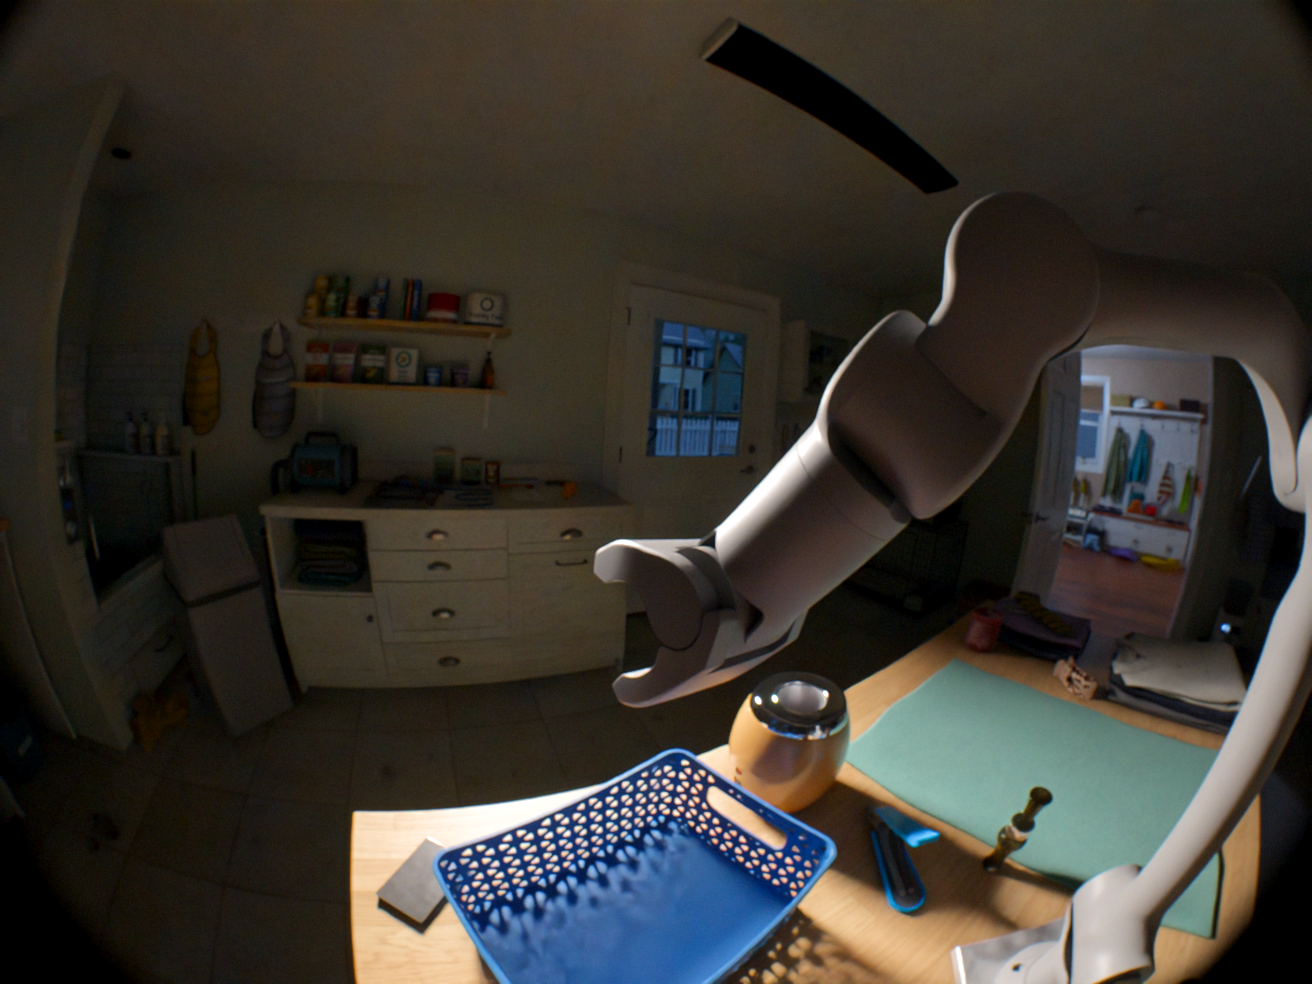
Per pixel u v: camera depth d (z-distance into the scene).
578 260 2.297
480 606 1.656
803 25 0.822
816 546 0.173
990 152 1.139
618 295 2.403
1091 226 1.301
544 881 0.258
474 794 1.071
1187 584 1.119
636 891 0.258
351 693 1.410
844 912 0.213
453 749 1.270
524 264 2.166
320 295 1.551
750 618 0.203
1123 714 0.333
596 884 0.263
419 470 1.995
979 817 0.280
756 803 0.293
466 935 0.178
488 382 1.994
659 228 2.498
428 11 0.743
